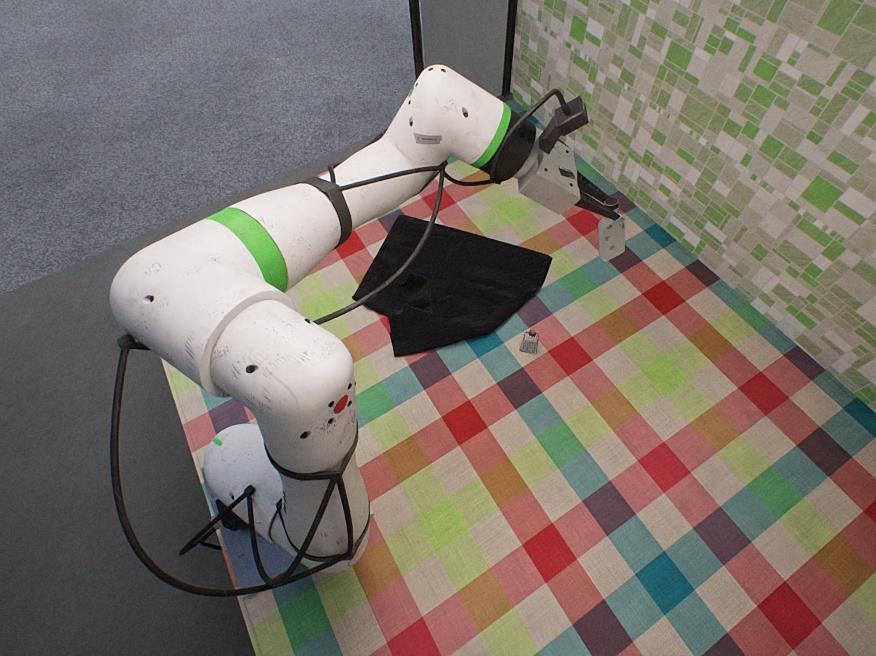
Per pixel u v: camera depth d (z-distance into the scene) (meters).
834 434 1.011
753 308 1.178
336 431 0.485
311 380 0.427
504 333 1.175
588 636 0.849
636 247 1.293
